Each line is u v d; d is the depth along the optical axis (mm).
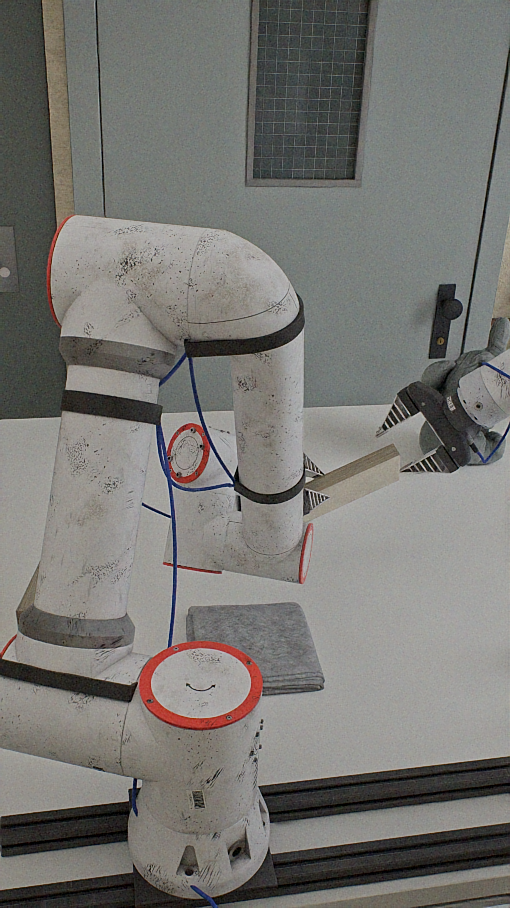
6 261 2098
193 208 1979
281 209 2018
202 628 1251
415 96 1953
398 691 1174
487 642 1271
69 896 863
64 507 832
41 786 1010
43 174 2024
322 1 1838
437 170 2042
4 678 831
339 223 2059
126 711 806
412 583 1392
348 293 2146
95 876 911
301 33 1860
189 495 1116
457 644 1265
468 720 1132
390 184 2037
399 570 1422
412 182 2045
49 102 1844
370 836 969
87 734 809
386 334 2218
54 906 847
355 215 2057
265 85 1896
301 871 892
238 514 1122
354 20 1867
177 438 1142
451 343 2264
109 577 839
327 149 1984
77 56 1784
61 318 850
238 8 1804
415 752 1080
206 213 1990
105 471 828
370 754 1074
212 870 845
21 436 1783
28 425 1829
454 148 2025
